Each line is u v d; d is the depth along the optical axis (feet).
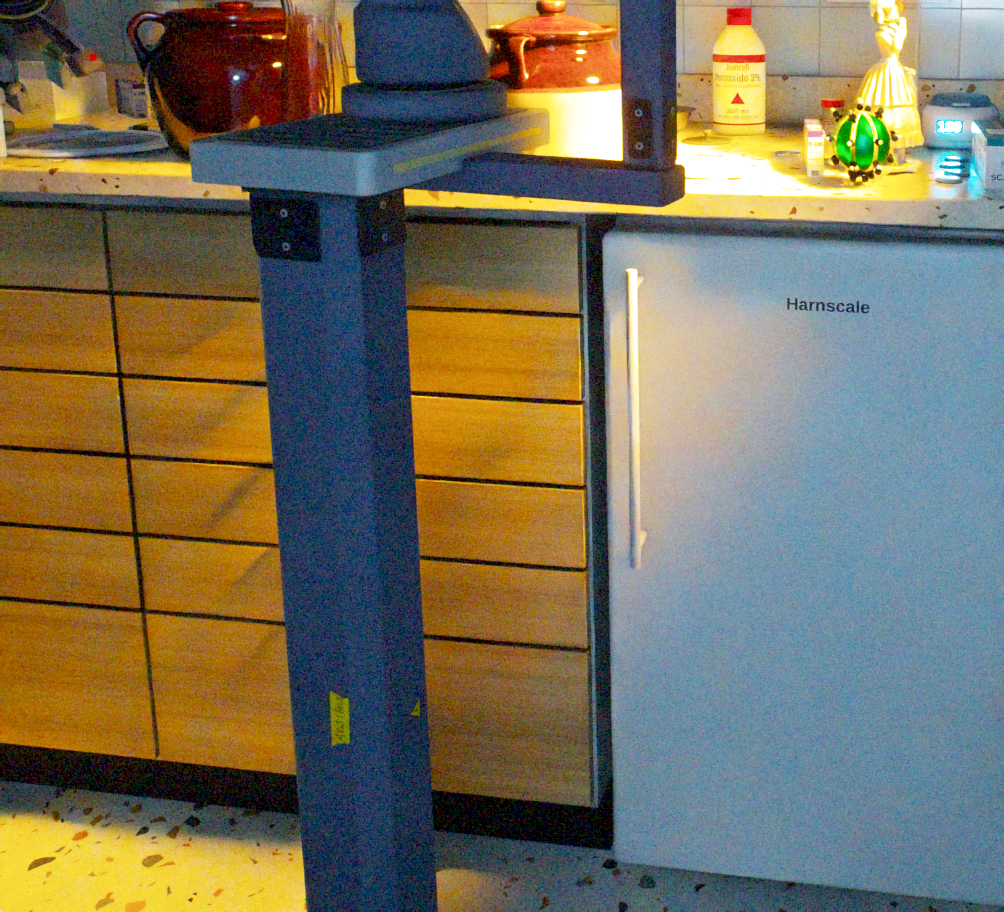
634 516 4.364
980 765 4.507
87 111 6.075
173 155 4.849
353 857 3.096
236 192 4.438
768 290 4.277
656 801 4.743
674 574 4.544
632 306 4.212
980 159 4.375
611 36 4.495
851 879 4.681
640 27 2.811
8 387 4.825
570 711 4.727
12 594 5.014
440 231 4.423
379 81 3.121
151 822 5.240
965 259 4.152
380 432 2.946
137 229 4.605
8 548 4.973
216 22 4.576
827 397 4.321
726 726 4.634
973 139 4.630
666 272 4.321
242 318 4.611
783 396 4.345
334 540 2.925
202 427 4.728
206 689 4.961
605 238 4.341
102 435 4.803
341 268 2.810
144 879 4.917
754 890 4.877
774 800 4.664
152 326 4.675
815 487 4.393
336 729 3.033
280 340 2.867
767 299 4.284
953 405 4.257
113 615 4.959
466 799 5.145
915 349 4.239
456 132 2.981
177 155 4.746
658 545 4.531
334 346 2.835
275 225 2.801
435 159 2.897
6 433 4.868
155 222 4.588
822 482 4.385
